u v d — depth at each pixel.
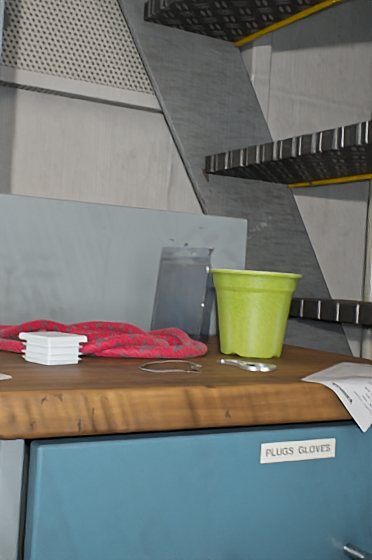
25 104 1.115
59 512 0.456
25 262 0.840
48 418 0.452
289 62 1.358
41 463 0.450
